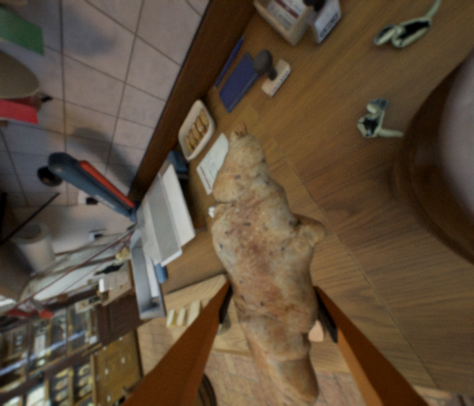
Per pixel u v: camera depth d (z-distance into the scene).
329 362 0.243
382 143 0.199
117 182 0.633
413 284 0.183
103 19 0.267
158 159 0.597
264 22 0.316
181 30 0.317
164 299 0.671
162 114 0.454
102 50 0.298
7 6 0.151
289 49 0.281
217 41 0.348
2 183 0.449
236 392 1.589
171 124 0.486
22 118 0.201
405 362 0.188
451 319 0.165
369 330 0.210
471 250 0.068
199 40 0.334
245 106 0.352
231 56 0.369
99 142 0.456
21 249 0.531
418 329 0.180
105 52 0.302
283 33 0.265
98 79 0.333
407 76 0.184
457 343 0.162
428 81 0.173
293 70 0.276
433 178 0.070
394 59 0.191
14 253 0.570
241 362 1.535
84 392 3.134
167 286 0.649
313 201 0.256
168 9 0.286
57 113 0.356
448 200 0.066
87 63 0.305
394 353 0.194
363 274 0.214
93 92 0.349
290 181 0.283
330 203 0.240
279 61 0.273
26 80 0.205
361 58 0.212
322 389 1.040
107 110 0.391
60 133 0.395
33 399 2.778
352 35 0.219
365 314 0.213
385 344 0.200
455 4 0.161
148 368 3.416
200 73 0.391
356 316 0.220
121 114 0.412
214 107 0.427
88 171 0.399
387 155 0.196
